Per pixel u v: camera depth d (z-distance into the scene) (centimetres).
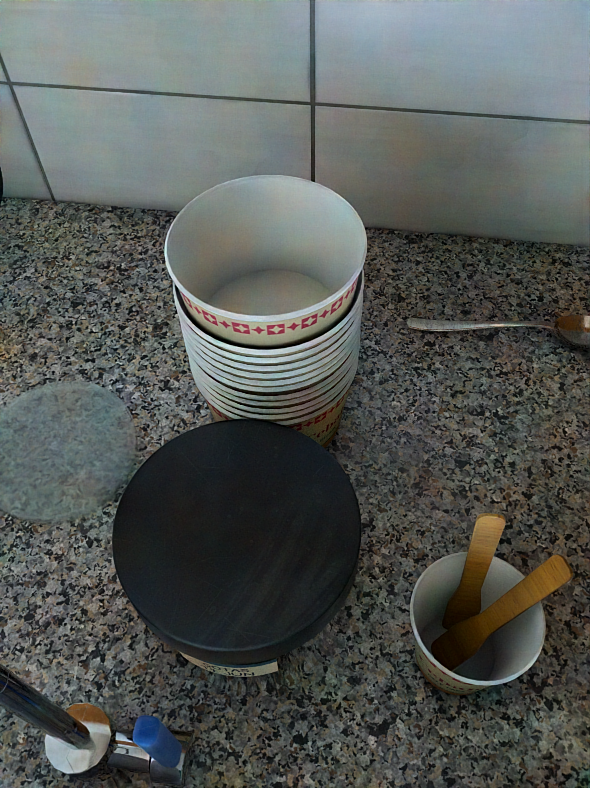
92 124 50.6
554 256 51.9
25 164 54.4
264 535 30.4
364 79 44.8
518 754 34.2
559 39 41.1
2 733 35.3
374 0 40.8
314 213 36.6
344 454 43.4
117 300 50.6
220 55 44.9
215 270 38.5
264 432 33.2
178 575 29.5
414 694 35.8
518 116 45.6
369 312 49.5
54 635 37.9
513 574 33.0
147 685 36.4
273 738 34.9
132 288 51.2
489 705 35.5
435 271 51.4
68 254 53.2
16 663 37.1
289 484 31.7
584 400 45.1
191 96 47.8
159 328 49.1
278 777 33.9
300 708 35.6
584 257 51.8
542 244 52.6
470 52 42.5
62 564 40.0
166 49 45.1
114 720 32.6
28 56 46.9
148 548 30.2
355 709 35.5
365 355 47.5
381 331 48.5
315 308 31.1
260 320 30.8
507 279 50.8
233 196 36.2
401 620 37.8
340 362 36.0
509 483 42.1
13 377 47.2
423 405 45.2
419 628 36.3
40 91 49.0
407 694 35.8
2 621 38.3
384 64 43.8
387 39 42.5
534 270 51.2
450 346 47.7
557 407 44.9
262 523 30.7
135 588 29.2
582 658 36.6
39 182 55.7
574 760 34.0
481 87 44.1
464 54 42.6
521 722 35.0
